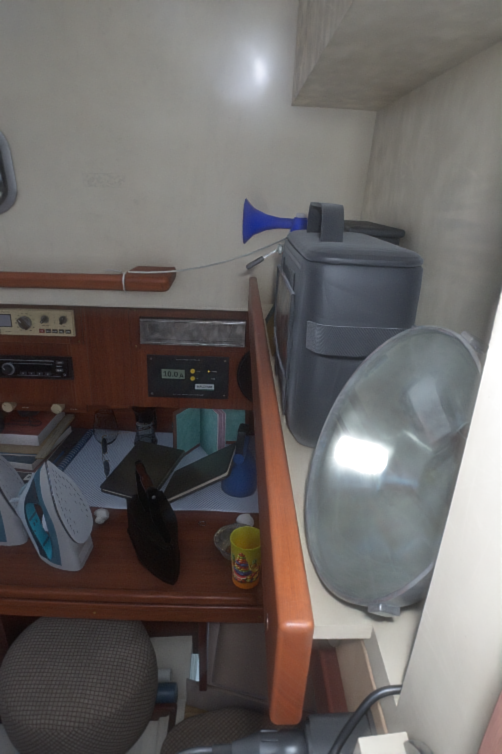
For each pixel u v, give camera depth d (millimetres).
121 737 1024
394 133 800
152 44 844
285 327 498
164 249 1058
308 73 666
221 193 993
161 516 1155
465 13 397
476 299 511
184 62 861
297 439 498
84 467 1541
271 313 934
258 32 836
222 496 1430
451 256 575
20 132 921
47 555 1141
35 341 1365
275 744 273
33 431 1545
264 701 1185
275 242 996
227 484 1421
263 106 904
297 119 917
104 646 1122
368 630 295
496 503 159
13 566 1125
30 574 1105
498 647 152
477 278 509
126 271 1085
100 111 904
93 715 983
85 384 1422
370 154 952
